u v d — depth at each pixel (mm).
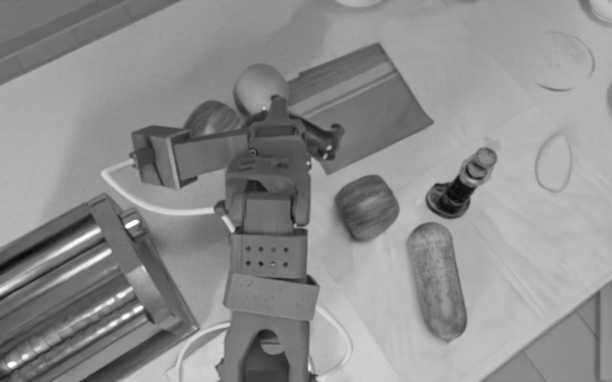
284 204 325
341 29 770
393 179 679
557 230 657
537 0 798
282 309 336
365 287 626
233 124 636
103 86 726
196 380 570
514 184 680
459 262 639
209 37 760
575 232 657
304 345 345
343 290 624
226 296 333
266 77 645
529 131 711
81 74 732
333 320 352
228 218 380
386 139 691
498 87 736
